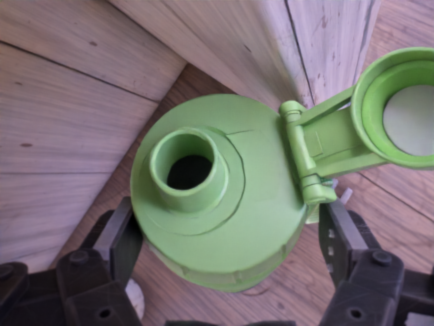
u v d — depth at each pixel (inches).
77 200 23.67
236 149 5.68
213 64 12.87
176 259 4.97
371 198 21.36
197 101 6.14
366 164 4.72
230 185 5.44
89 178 23.50
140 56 21.28
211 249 4.99
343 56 8.81
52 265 24.82
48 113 17.51
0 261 20.33
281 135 5.80
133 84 22.16
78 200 23.77
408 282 4.27
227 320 21.51
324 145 5.23
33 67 15.41
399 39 23.24
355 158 4.82
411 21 23.35
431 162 4.34
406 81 5.41
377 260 4.26
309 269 21.19
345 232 4.97
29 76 15.48
